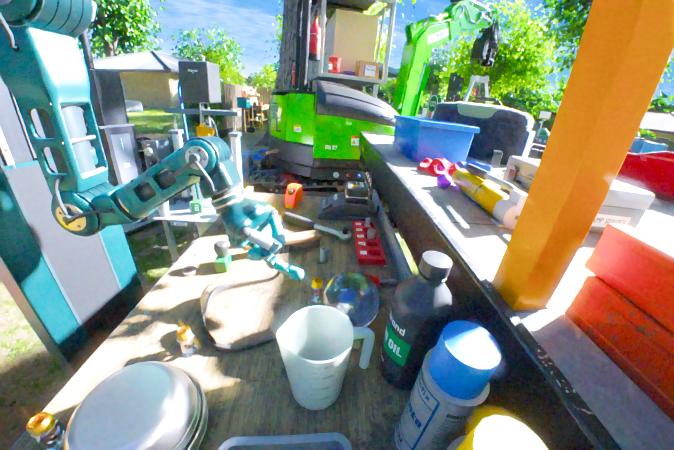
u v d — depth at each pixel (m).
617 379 0.203
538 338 0.245
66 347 0.520
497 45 4.092
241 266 0.594
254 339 0.416
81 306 0.544
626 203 0.484
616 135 0.199
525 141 1.130
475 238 0.447
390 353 0.345
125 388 0.255
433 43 3.030
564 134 0.227
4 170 0.380
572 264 0.389
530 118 1.130
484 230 0.482
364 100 2.128
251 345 0.396
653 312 0.196
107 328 0.613
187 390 0.275
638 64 0.174
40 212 0.443
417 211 0.553
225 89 7.324
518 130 1.126
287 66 5.503
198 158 0.374
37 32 0.286
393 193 0.770
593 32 0.195
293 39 5.226
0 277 0.448
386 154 1.126
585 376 0.206
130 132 1.833
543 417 0.192
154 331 0.403
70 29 0.322
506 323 0.253
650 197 0.476
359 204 0.861
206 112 1.530
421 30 2.813
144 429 0.223
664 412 0.174
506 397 0.238
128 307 0.665
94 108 1.606
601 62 0.189
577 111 0.213
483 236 0.458
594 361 0.220
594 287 0.247
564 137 0.227
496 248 0.419
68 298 0.513
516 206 0.473
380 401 0.341
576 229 0.240
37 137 0.336
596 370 0.211
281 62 5.567
